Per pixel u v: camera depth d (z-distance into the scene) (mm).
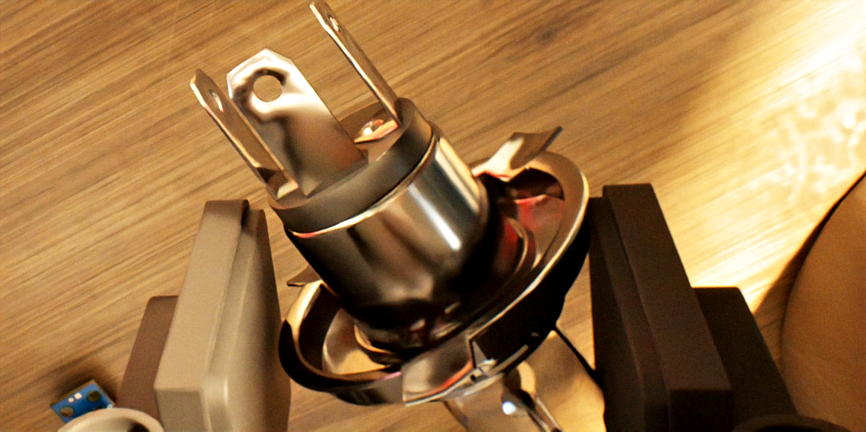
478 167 159
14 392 374
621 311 120
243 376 129
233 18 334
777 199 379
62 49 332
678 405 107
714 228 380
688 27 351
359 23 339
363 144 141
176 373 121
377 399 134
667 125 363
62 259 358
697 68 357
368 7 337
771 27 354
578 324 389
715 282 389
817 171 376
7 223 351
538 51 349
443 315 135
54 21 328
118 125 343
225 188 355
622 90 357
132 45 334
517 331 128
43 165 345
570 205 135
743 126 367
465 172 140
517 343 128
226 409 120
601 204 138
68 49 332
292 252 366
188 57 337
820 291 374
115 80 337
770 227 383
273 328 152
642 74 356
